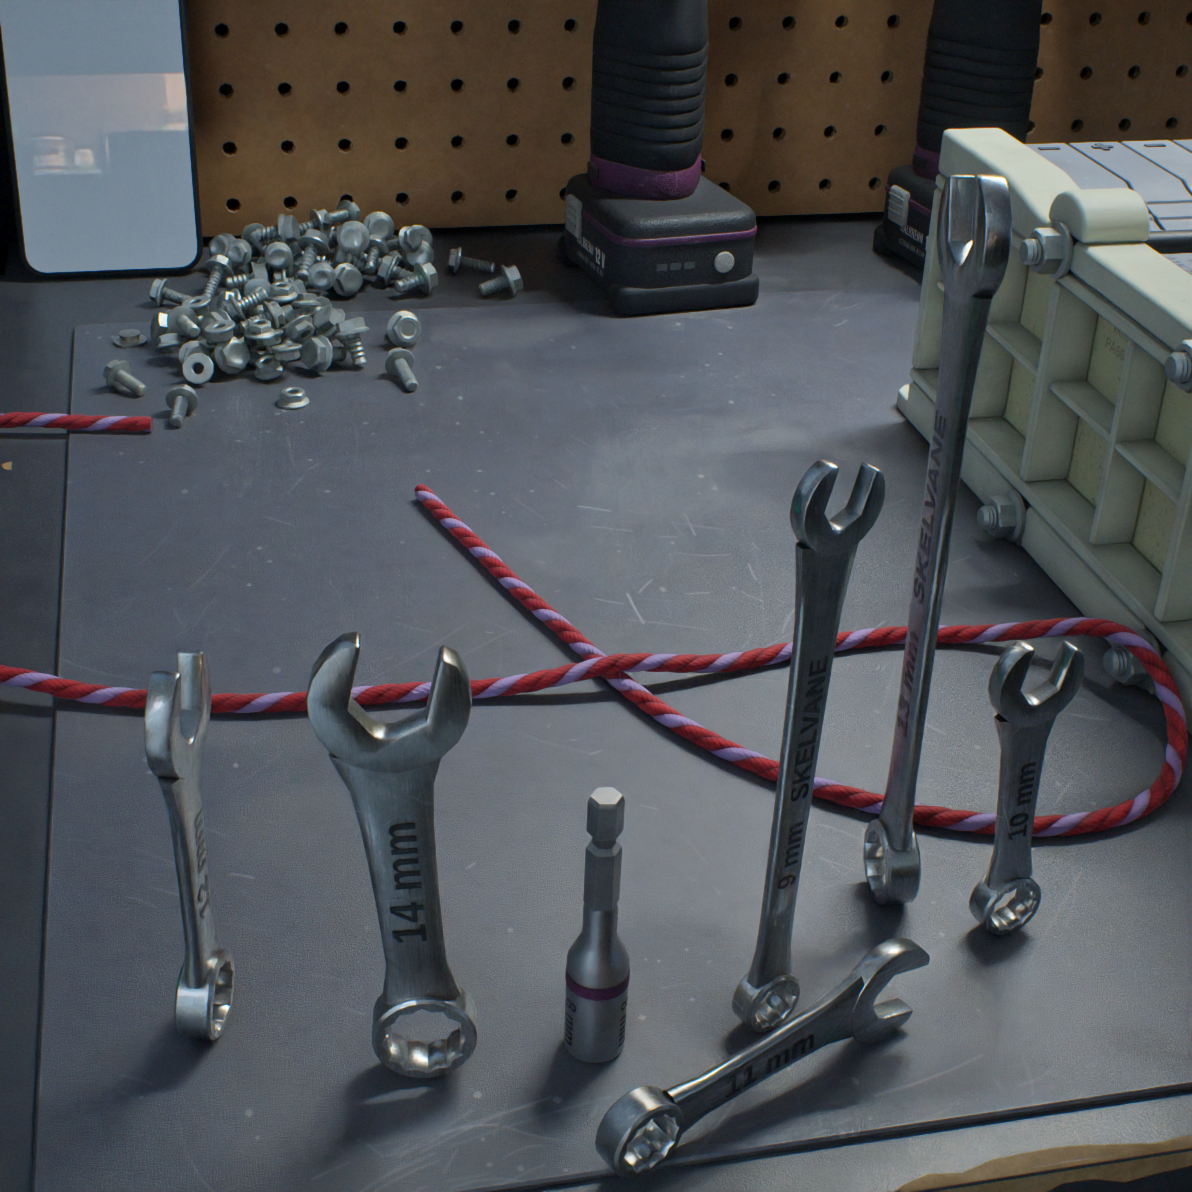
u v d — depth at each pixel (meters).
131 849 0.440
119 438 0.639
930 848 0.451
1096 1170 0.367
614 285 0.757
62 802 0.455
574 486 0.619
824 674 0.351
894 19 0.892
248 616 0.537
